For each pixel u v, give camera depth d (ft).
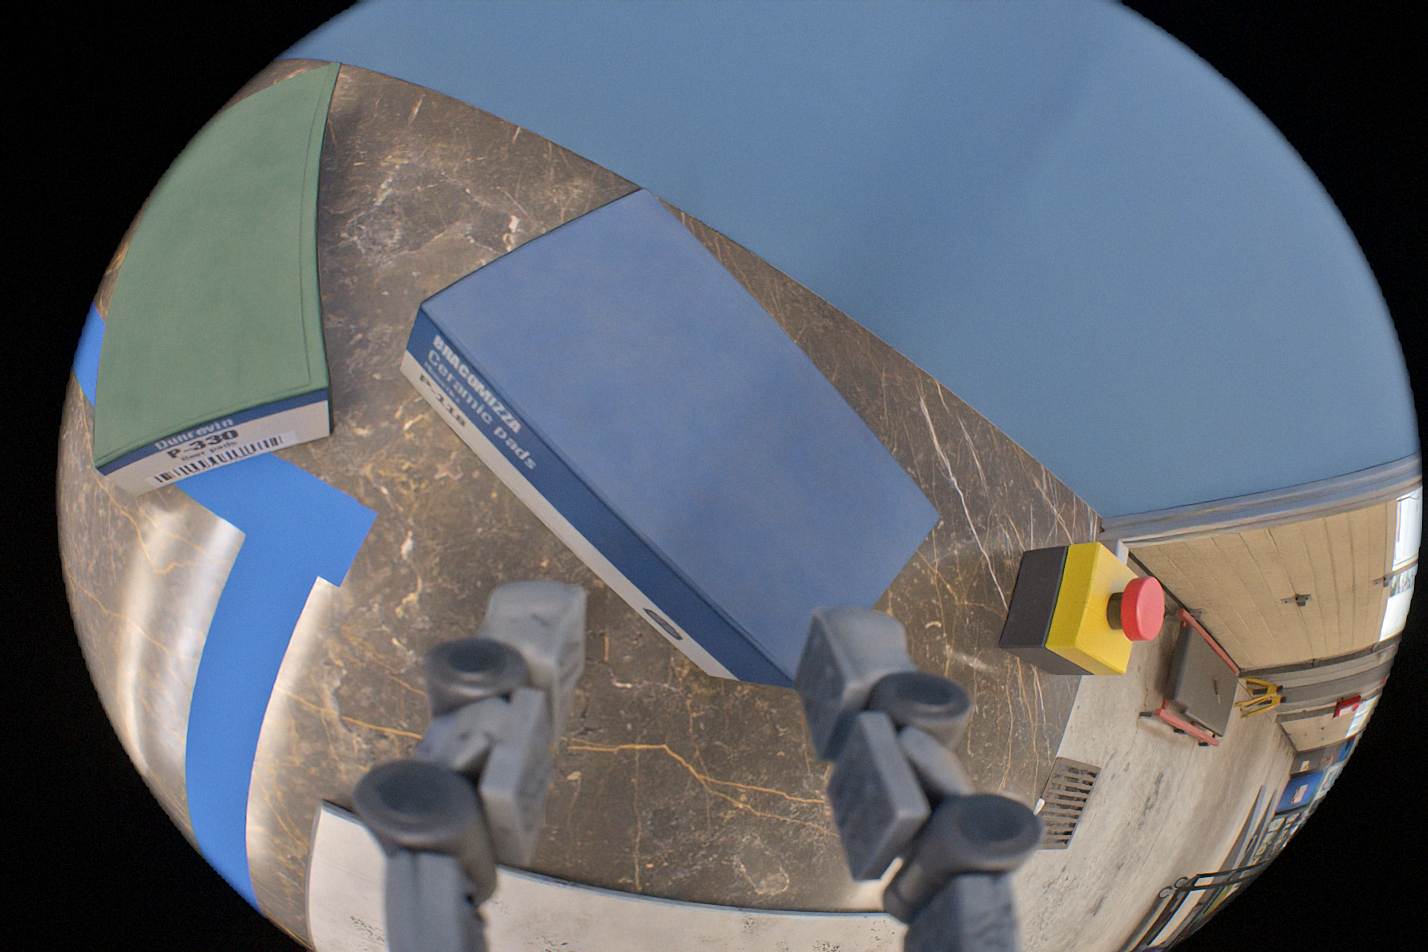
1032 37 0.460
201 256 0.422
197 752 0.478
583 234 0.656
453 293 0.575
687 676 0.848
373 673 0.648
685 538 0.658
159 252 0.381
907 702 0.257
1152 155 0.551
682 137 0.814
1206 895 9.143
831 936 0.831
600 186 0.906
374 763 0.619
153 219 0.358
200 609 0.540
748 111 0.736
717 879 0.803
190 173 0.383
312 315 0.499
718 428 0.699
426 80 0.744
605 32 0.628
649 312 0.681
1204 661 6.427
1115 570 1.115
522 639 0.269
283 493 0.626
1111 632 1.082
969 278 0.915
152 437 0.393
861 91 0.650
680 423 0.677
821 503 0.749
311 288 0.499
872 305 1.056
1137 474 1.213
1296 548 4.556
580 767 0.750
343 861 0.522
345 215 0.695
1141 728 6.074
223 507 0.579
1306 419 0.807
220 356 0.441
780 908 0.840
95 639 0.398
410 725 0.656
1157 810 6.394
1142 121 0.506
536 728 0.222
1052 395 1.100
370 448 0.693
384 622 0.668
